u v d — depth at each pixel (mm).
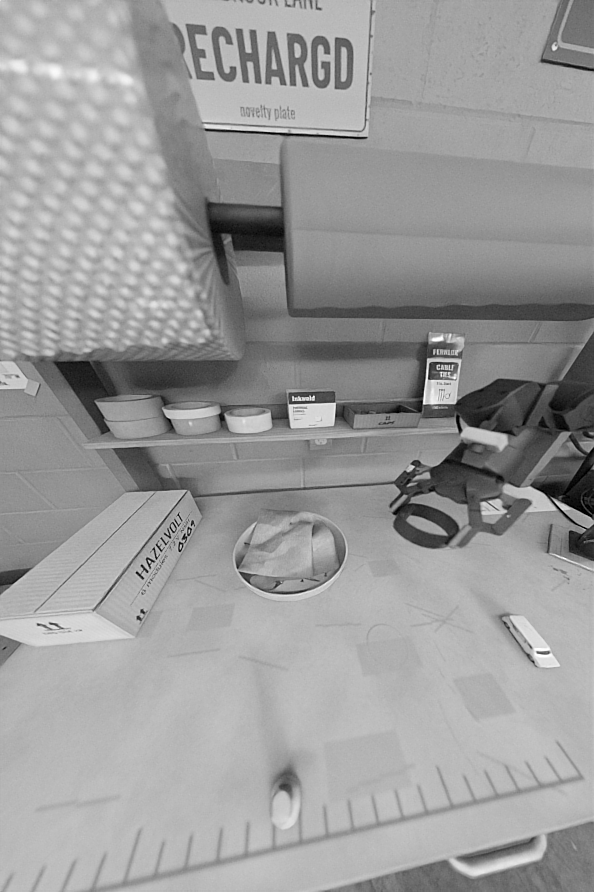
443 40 311
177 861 201
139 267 159
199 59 297
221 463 697
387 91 330
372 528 591
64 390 418
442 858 203
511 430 264
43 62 109
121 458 527
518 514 233
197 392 559
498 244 220
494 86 338
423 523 607
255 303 464
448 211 202
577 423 255
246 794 232
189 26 283
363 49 306
